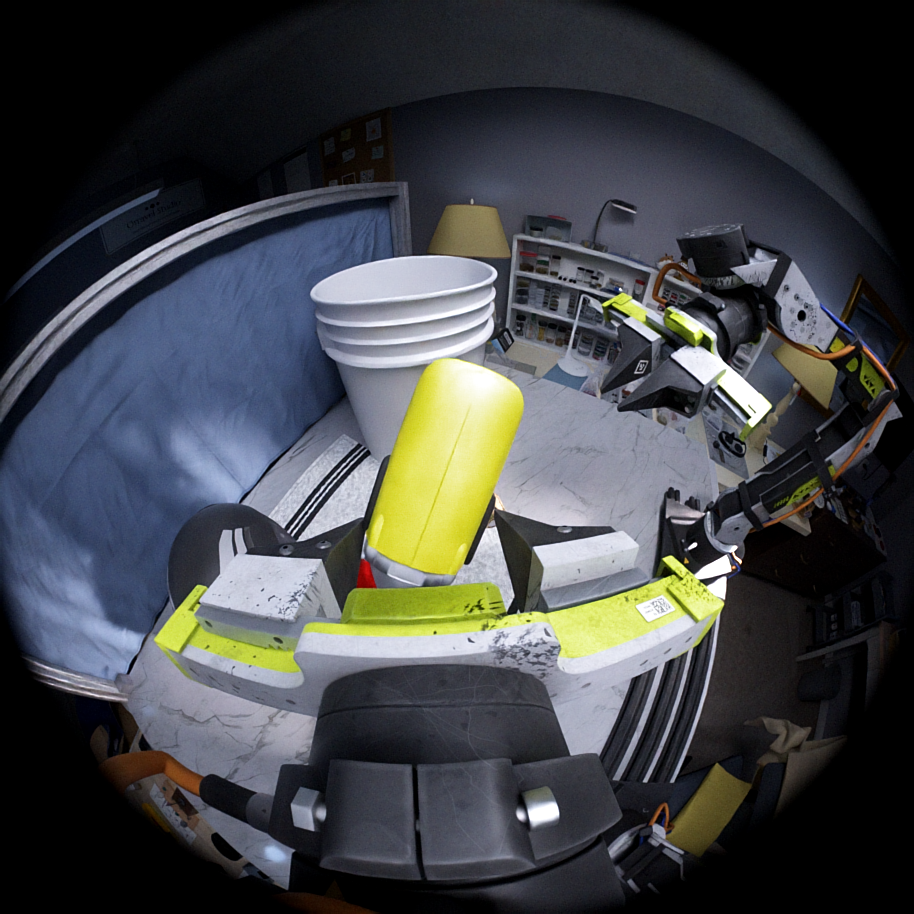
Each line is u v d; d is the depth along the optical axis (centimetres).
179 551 23.7
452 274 49.2
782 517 22.8
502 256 90.0
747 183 30.1
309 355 59.6
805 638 64.0
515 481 57.6
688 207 54.0
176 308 26.4
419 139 74.3
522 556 10.0
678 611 6.1
